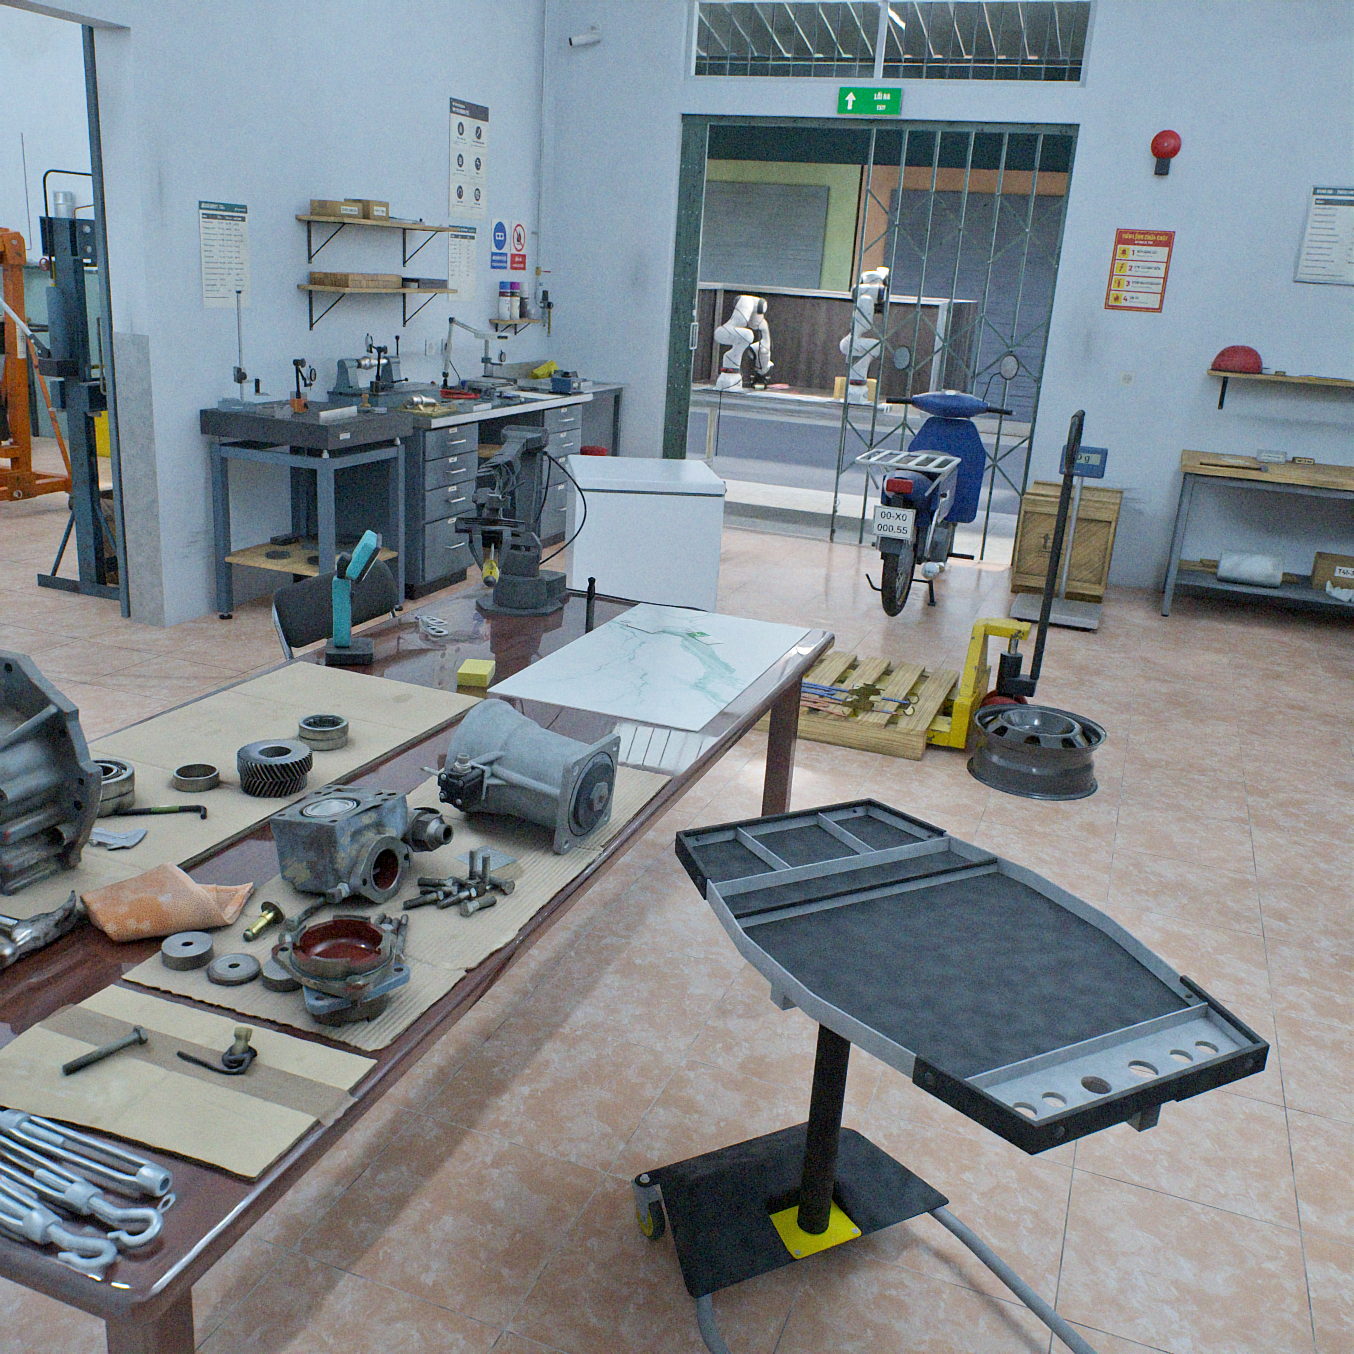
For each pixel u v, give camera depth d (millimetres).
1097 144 6854
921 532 6608
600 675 2747
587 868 1884
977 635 4612
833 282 15082
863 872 1985
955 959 1748
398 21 6241
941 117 7095
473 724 1948
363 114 6105
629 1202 2295
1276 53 6461
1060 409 7269
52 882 1717
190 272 5218
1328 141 6478
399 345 6710
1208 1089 1508
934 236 14500
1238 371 6688
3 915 1586
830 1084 2020
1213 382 6952
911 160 8530
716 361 9450
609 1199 2299
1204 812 4206
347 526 6108
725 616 3274
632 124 7720
